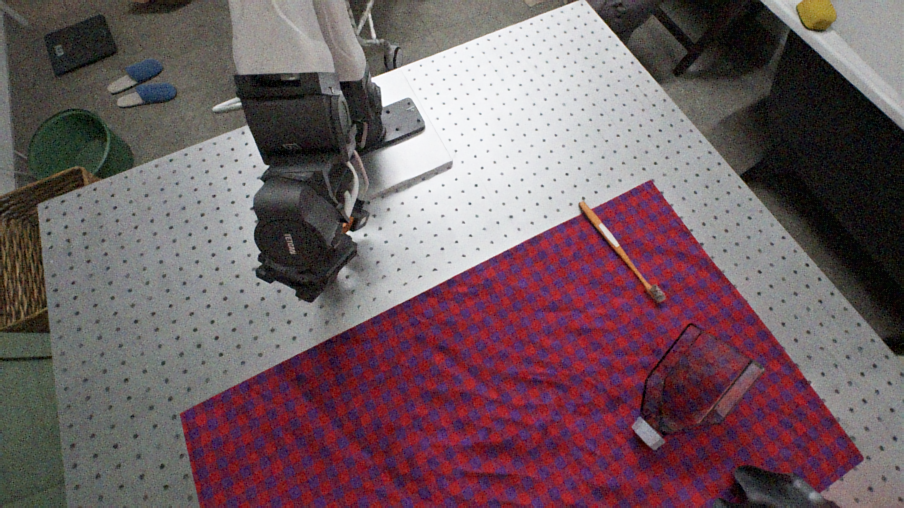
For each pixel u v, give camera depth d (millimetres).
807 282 493
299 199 243
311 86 256
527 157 560
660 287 488
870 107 938
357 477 409
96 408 433
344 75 394
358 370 449
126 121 1523
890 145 935
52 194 1143
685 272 496
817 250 1339
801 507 389
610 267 498
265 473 410
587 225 520
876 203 1024
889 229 1024
